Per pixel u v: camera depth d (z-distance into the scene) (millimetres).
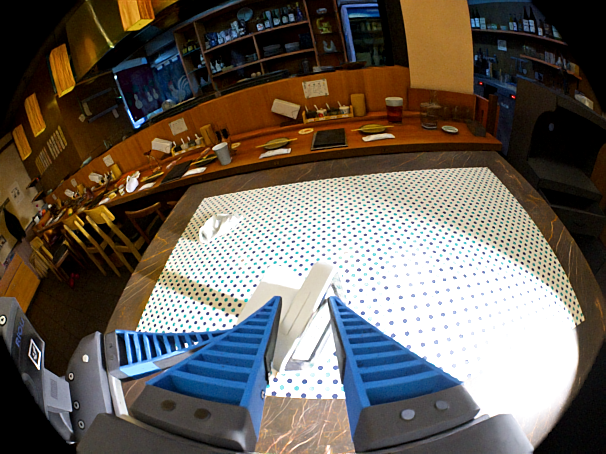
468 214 494
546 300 264
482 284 353
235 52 2829
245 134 1476
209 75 2844
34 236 2171
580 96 563
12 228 1547
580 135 509
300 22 2280
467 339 290
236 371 64
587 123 407
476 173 611
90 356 92
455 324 318
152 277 557
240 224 649
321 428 249
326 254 504
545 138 706
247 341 89
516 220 433
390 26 1121
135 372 105
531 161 704
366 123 1270
